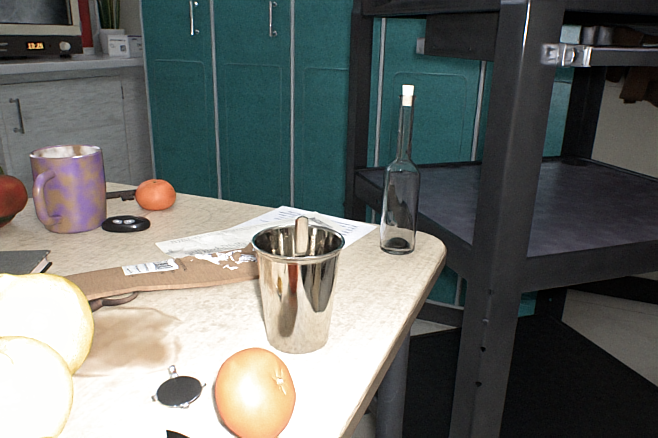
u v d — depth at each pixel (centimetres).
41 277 34.7
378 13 100.9
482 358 78.0
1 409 25.5
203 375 37.9
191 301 48.2
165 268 53.1
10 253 53.4
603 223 93.1
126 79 213.6
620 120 196.1
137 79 219.2
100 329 43.2
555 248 81.5
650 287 207.7
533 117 67.2
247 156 200.3
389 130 176.0
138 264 54.2
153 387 36.4
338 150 185.2
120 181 218.8
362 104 119.9
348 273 54.6
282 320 39.5
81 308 35.2
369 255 59.2
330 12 172.2
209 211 72.2
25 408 26.1
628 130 196.1
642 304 208.8
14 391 25.9
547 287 77.8
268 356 31.9
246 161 201.1
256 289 50.7
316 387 36.9
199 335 42.8
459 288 182.3
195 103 202.4
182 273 51.9
